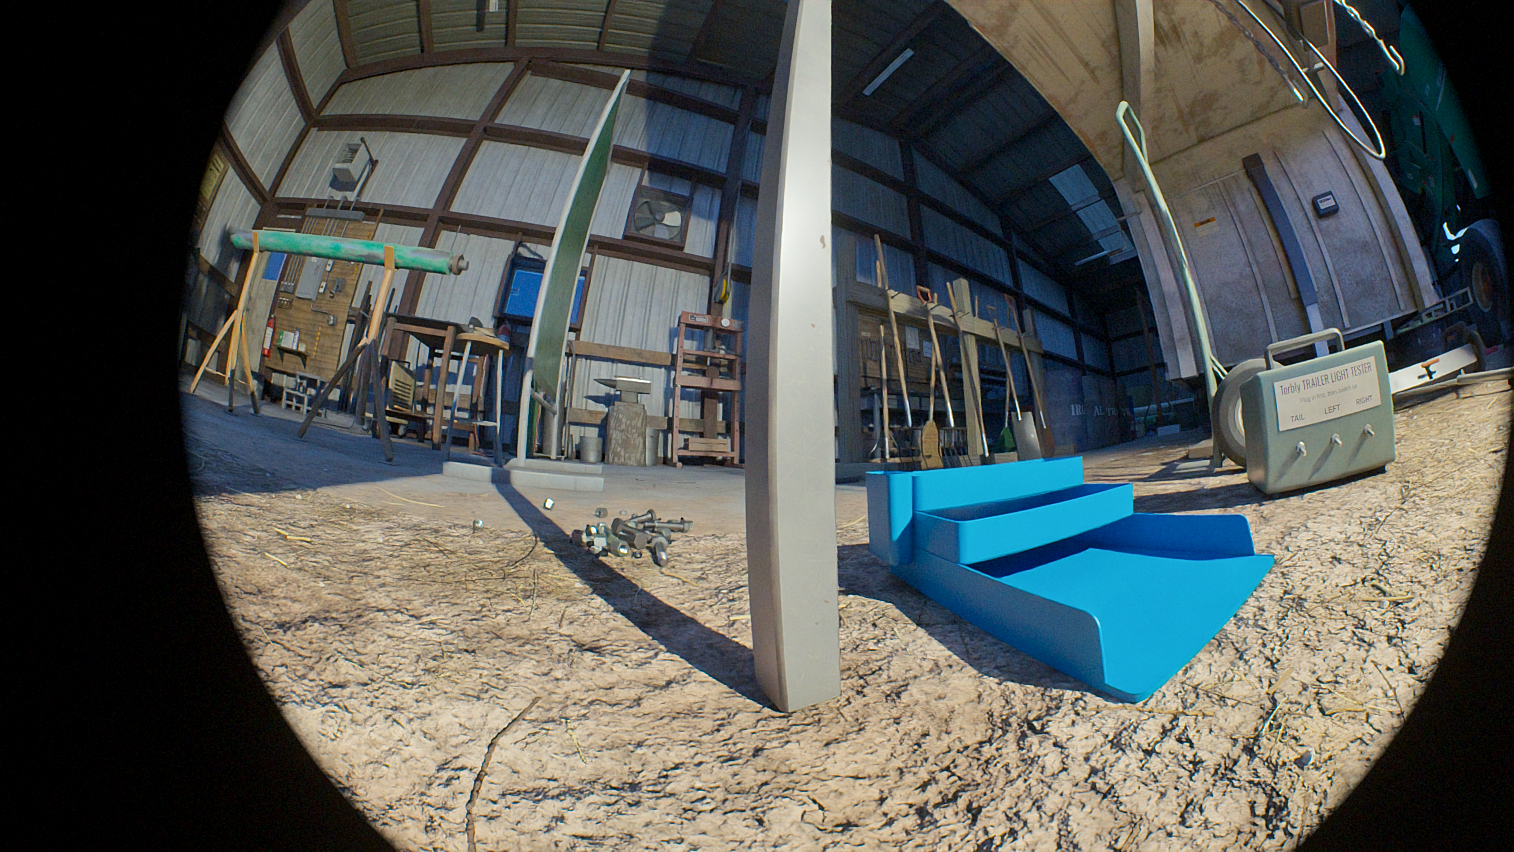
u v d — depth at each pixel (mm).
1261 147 1249
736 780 86
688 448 3465
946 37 5314
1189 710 76
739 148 5080
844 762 102
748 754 104
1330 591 79
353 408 1631
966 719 126
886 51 5542
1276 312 1289
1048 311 10156
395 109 2029
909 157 7521
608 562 360
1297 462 280
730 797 75
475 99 2892
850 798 80
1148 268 2024
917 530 340
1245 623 113
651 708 125
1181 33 961
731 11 4207
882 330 2654
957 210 8524
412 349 2372
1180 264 763
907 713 138
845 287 2297
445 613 134
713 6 4018
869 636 234
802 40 249
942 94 6850
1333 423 241
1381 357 176
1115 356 12969
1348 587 67
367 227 1868
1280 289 1263
